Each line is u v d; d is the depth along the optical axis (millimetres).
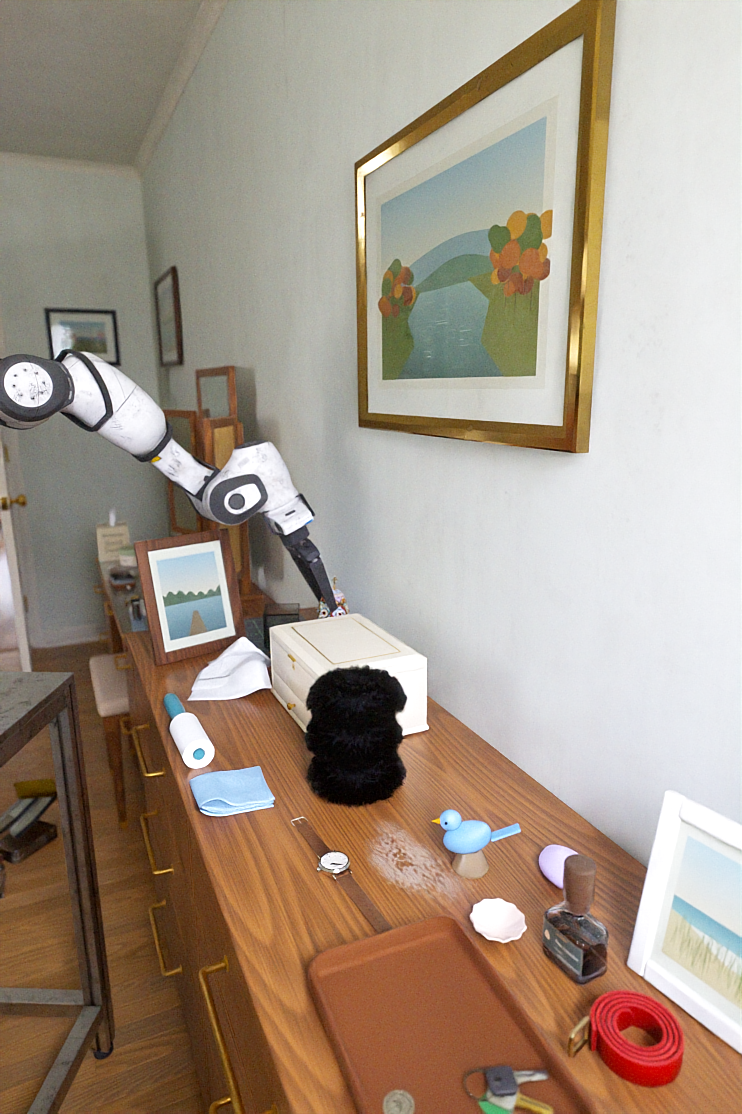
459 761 1076
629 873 827
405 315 1197
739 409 666
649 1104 563
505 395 965
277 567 2133
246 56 1881
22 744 1170
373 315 1309
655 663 796
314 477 1751
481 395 1017
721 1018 616
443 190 1049
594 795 915
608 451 827
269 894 798
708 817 635
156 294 3466
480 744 1126
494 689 1106
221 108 2151
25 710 1184
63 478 3793
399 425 1238
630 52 738
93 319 3677
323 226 1529
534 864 844
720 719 724
